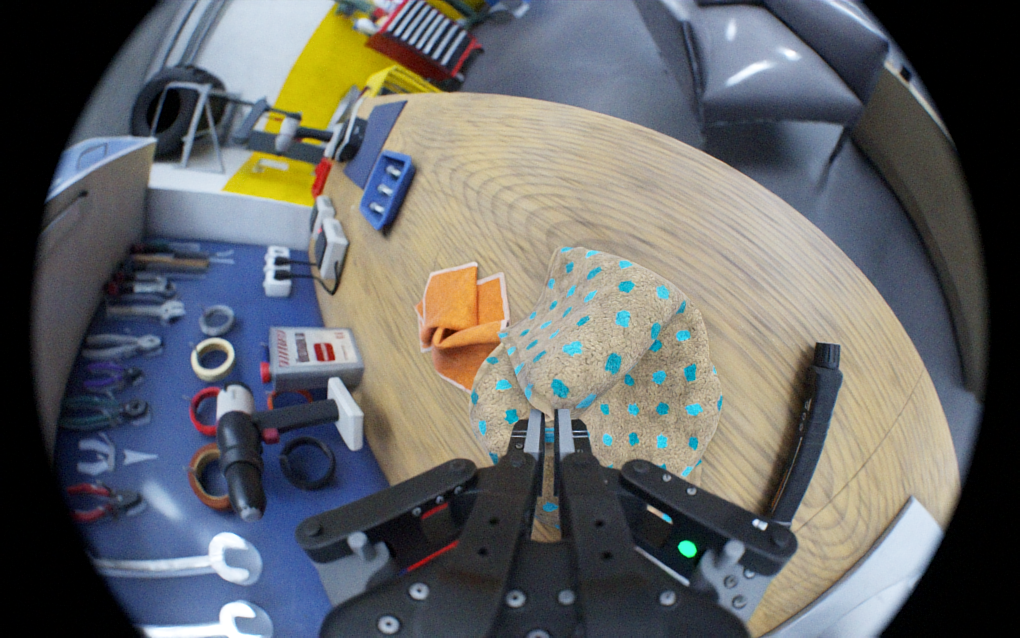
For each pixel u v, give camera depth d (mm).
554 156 224
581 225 211
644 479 65
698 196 152
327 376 401
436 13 1123
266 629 90
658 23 370
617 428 163
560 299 191
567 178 217
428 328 277
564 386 117
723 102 447
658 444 150
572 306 168
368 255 452
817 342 94
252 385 370
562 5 1118
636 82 933
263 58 917
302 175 1659
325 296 630
